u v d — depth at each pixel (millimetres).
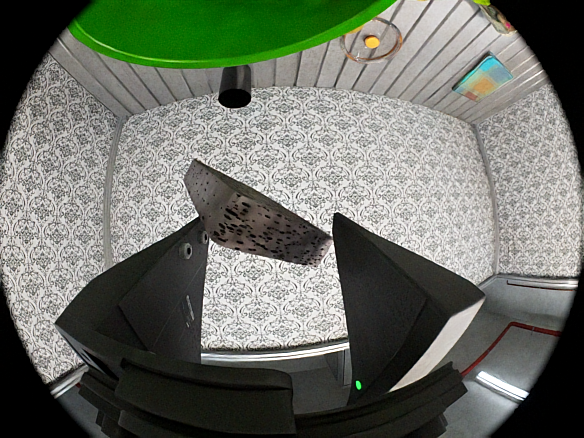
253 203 68
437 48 232
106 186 378
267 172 435
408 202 461
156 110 422
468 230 481
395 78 404
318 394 1021
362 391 57
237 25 131
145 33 83
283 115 450
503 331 711
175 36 108
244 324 403
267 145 440
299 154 444
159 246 57
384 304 54
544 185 206
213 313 398
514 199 386
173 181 414
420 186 470
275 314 411
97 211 346
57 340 103
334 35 112
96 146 318
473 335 1039
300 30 120
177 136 423
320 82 445
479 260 480
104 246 362
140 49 87
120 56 76
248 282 412
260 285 414
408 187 465
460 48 192
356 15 86
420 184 470
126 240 389
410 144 479
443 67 289
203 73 353
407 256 55
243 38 133
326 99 465
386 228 449
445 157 492
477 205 495
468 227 482
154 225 401
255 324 405
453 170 491
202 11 116
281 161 439
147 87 337
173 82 350
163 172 413
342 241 89
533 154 237
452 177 488
